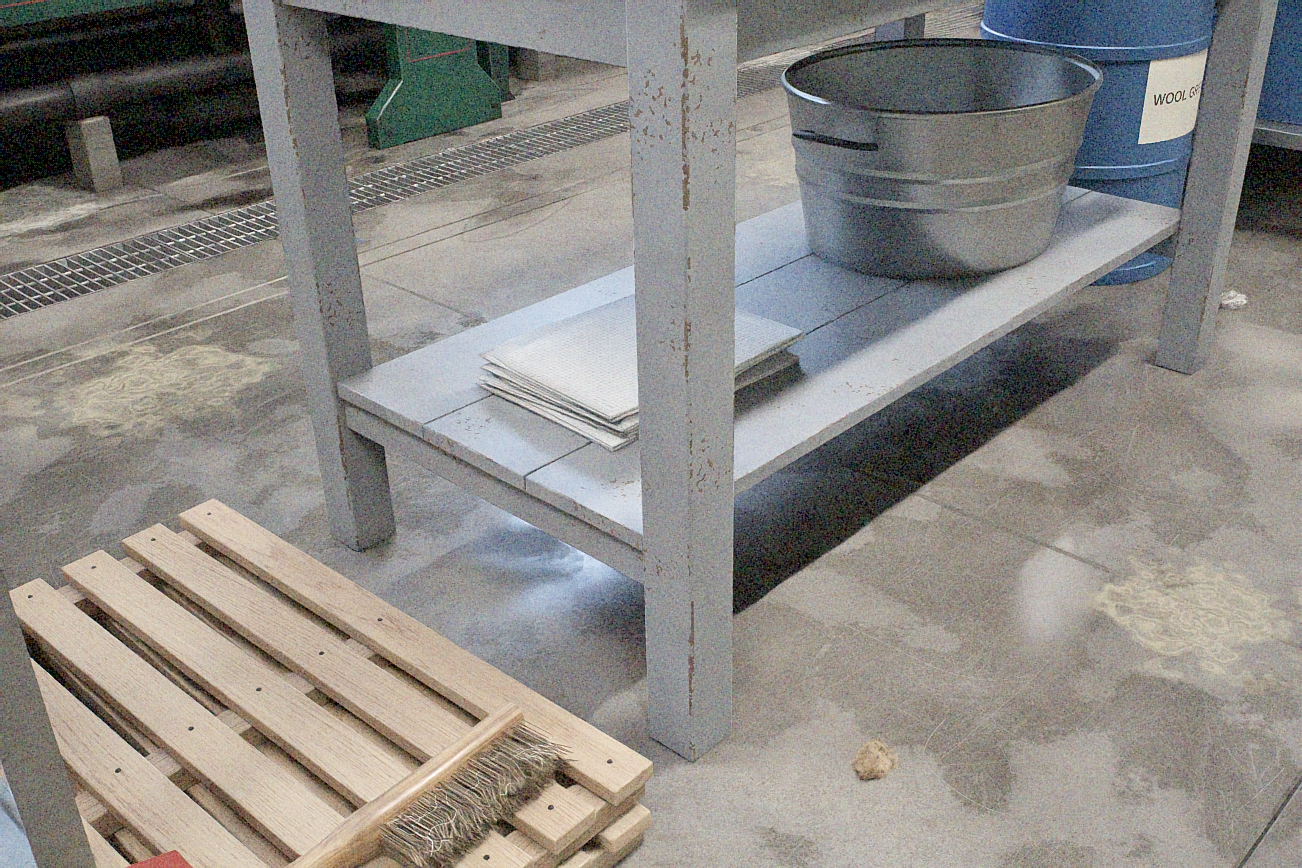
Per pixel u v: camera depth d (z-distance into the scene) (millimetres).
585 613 1496
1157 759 1259
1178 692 1346
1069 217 1956
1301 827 1175
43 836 854
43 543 1660
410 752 1186
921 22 2164
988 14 2298
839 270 1783
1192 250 1930
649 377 1104
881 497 1708
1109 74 2165
